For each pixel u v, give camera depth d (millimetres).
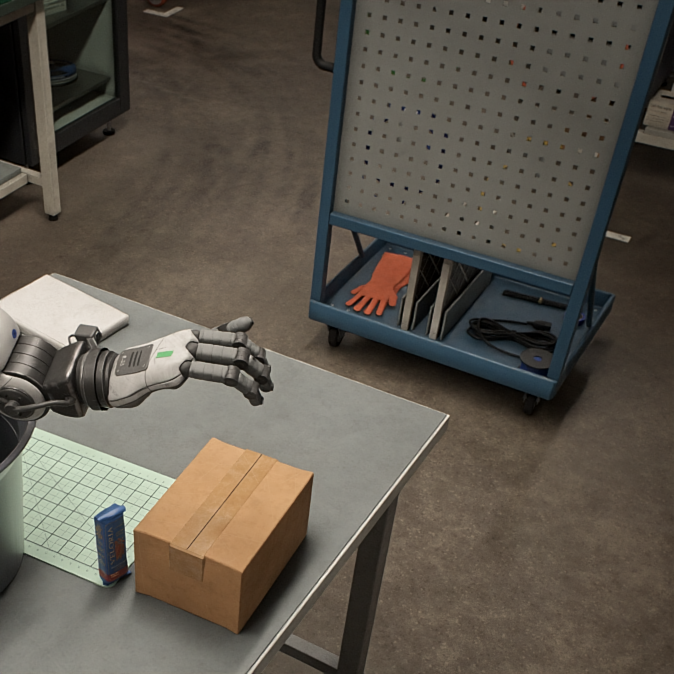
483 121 2388
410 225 2645
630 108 2180
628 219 3608
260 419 1566
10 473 1202
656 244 3483
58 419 1568
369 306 2965
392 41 2398
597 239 2379
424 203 2588
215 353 1032
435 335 2854
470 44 2305
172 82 4500
